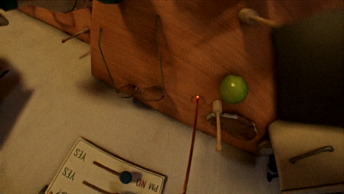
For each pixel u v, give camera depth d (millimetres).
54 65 254
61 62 271
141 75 244
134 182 183
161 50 193
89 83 279
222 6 120
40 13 290
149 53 203
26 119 154
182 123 334
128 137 246
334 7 57
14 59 193
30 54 228
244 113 238
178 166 250
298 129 155
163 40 179
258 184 298
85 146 183
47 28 316
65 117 203
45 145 152
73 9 197
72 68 279
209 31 149
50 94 210
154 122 298
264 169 357
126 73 251
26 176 106
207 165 280
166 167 238
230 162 315
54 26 328
